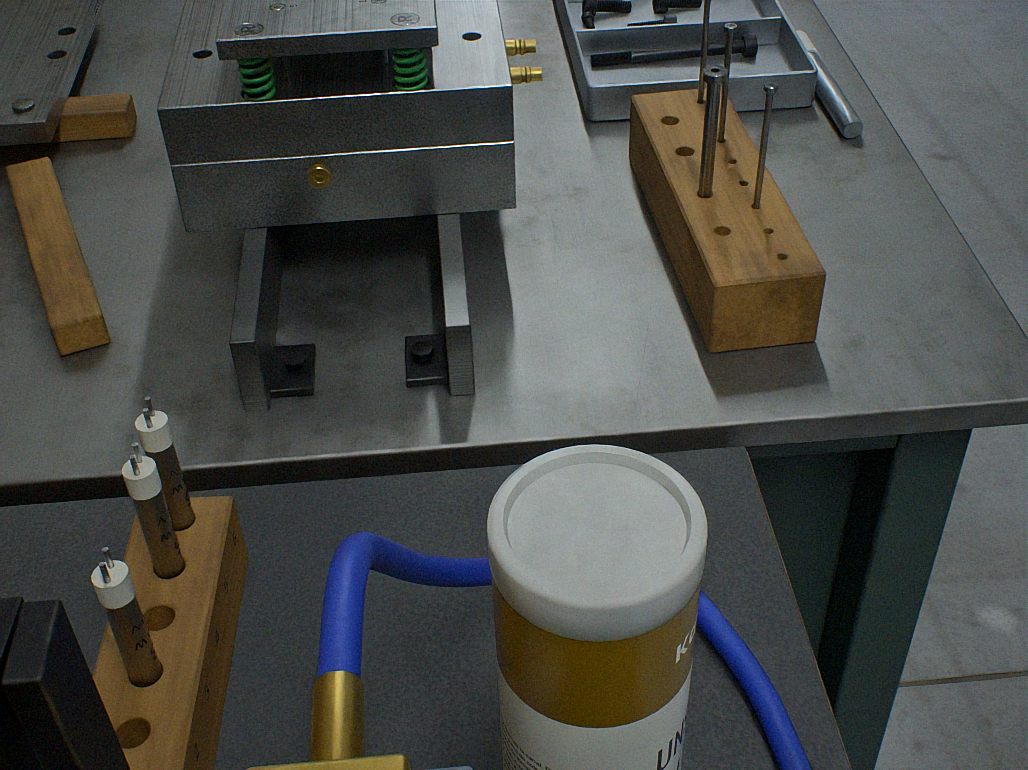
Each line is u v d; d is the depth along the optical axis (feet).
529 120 3.043
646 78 3.161
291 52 2.198
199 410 2.277
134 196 2.834
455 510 2.071
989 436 5.912
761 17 3.403
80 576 1.986
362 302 2.509
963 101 8.329
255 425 2.242
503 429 2.215
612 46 3.248
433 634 1.880
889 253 2.583
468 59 2.356
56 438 2.232
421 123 2.311
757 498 2.071
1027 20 9.208
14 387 2.341
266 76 2.240
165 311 2.505
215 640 1.755
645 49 3.209
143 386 2.333
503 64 2.336
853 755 3.134
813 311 2.321
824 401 2.246
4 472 2.170
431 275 2.571
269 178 2.359
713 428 2.213
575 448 1.065
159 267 2.621
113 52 3.389
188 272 2.604
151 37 3.452
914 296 2.471
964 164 7.735
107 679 1.656
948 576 5.280
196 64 2.373
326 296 2.527
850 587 2.791
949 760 4.624
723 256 2.312
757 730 1.738
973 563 5.330
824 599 2.954
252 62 2.209
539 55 3.302
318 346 2.407
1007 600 5.176
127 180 2.887
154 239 2.701
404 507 2.079
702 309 2.357
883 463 2.509
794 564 2.860
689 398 2.263
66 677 0.812
